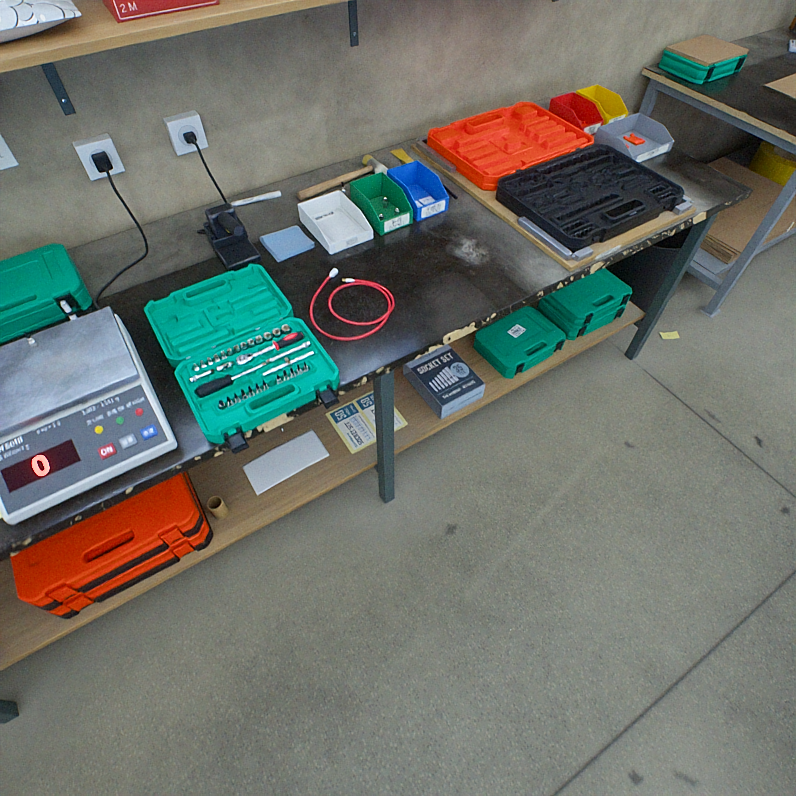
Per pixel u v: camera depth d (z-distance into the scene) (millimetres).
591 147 1535
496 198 1427
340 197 1412
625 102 2158
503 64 1691
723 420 1973
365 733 1358
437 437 1924
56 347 974
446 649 1484
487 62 1652
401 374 1823
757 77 2006
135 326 1155
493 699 1407
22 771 1300
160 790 1280
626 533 1697
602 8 1750
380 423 1367
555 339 1840
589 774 1303
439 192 1424
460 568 1627
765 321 2303
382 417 1334
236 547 1666
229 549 1662
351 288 1232
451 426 1954
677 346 2208
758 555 1651
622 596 1574
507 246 1333
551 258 1304
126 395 940
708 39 2046
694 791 1280
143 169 1312
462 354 1881
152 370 1076
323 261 1294
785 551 1658
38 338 988
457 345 1908
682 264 1754
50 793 1273
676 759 1321
